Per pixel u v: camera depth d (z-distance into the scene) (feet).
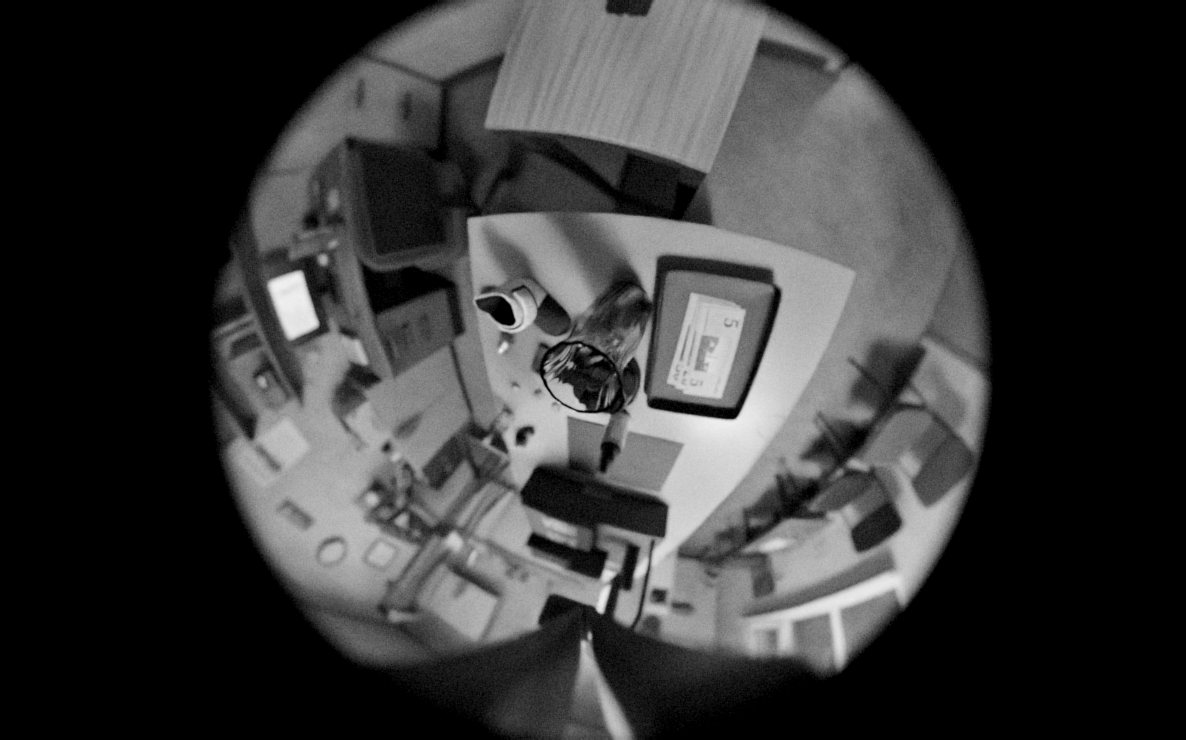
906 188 1.470
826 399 3.772
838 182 2.048
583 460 1.835
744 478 5.501
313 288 2.586
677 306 1.043
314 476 2.991
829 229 2.467
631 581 1.509
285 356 2.425
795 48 1.025
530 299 1.014
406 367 4.034
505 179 3.433
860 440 3.529
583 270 1.098
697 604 6.803
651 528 1.678
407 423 4.652
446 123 3.074
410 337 4.018
